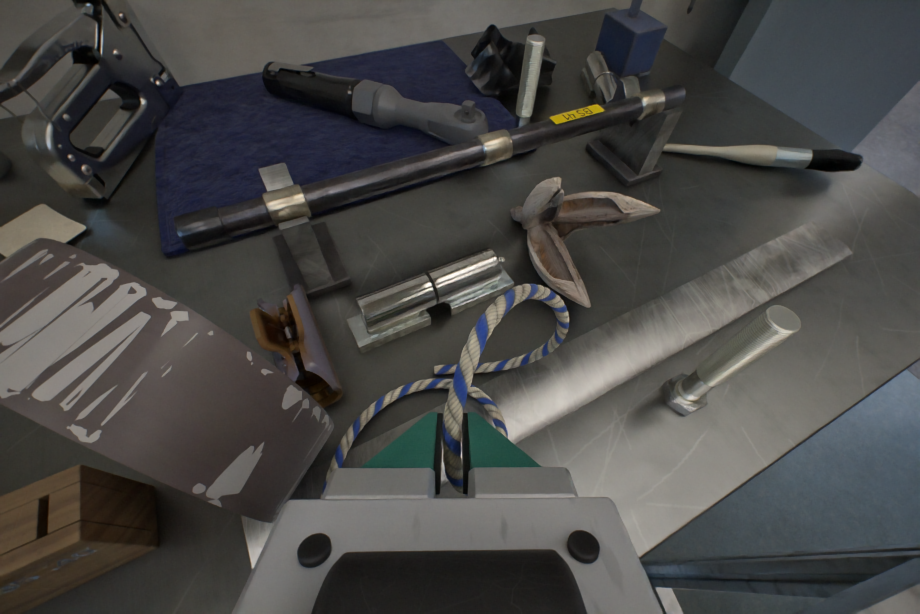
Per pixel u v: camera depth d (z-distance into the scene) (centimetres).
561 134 32.7
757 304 31.0
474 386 25.3
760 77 76.1
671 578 77.7
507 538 7.9
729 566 60.5
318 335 25.9
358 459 23.1
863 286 33.3
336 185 27.0
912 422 122.8
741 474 24.4
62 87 31.9
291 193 26.0
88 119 40.9
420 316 28.5
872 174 42.1
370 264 32.1
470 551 6.5
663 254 34.3
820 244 34.7
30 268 12.9
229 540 21.2
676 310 30.0
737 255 34.6
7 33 40.3
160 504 22.0
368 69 48.4
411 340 28.5
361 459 23.1
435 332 28.9
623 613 6.7
